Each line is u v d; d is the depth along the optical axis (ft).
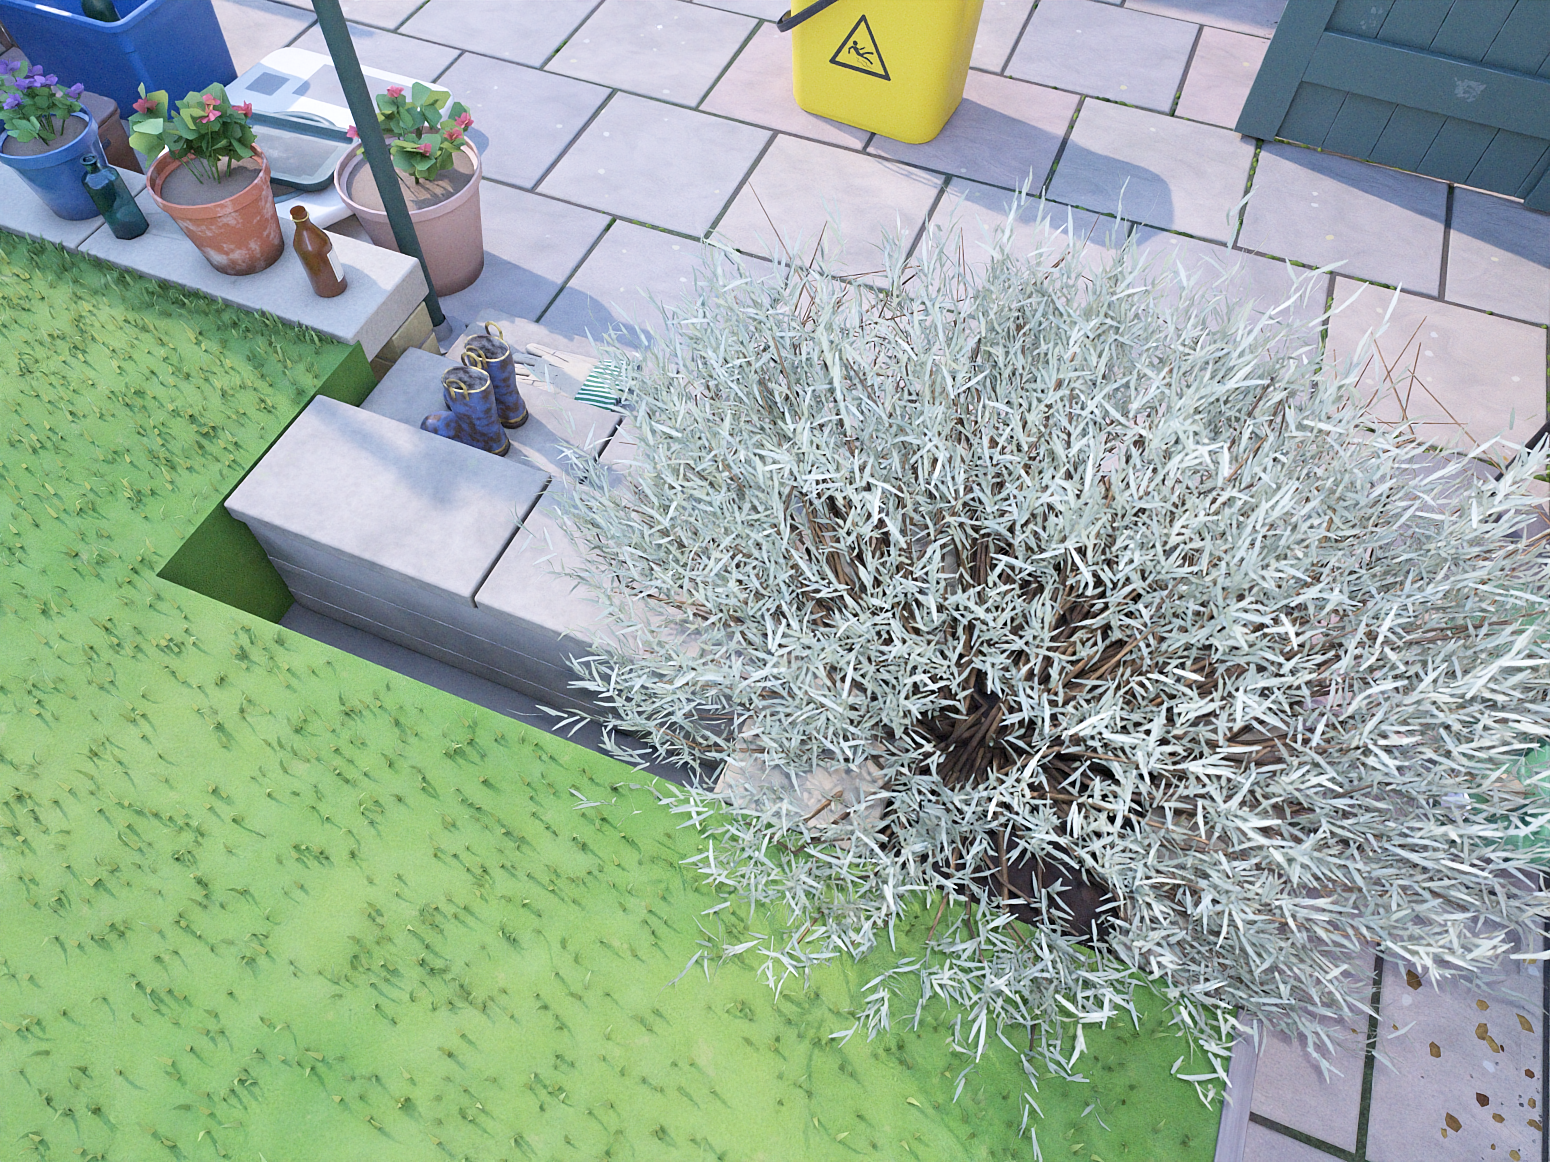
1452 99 7.998
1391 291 7.899
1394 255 8.117
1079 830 3.131
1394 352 7.553
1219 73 9.414
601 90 9.213
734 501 4.161
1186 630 4.060
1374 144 8.551
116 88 8.606
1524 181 8.301
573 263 8.009
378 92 8.709
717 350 4.056
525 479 5.634
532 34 9.688
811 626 4.168
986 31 9.754
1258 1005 3.859
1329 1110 4.906
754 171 8.633
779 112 9.064
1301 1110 4.904
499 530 5.453
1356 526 4.441
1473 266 8.061
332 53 5.747
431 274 7.568
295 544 5.617
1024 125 8.990
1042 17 9.885
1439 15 7.683
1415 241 8.205
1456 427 7.171
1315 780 3.010
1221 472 3.035
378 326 6.323
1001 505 3.475
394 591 5.597
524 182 8.526
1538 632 3.320
